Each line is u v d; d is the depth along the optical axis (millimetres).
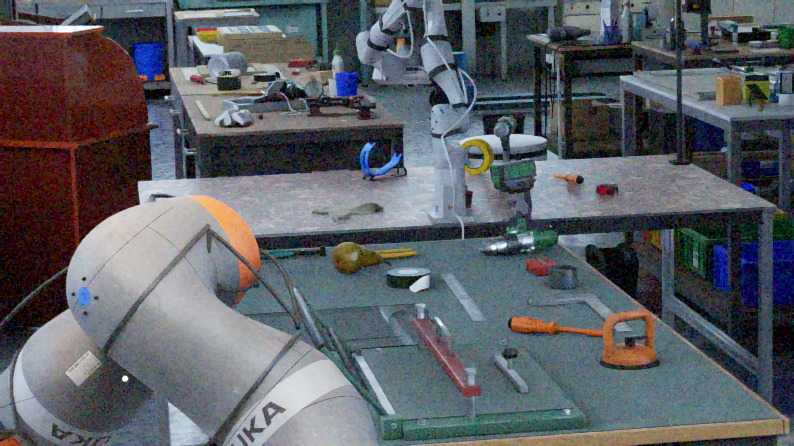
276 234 5876
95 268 1897
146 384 1922
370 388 3673
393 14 6067
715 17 14739
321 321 3860
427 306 4415
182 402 1908
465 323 4241
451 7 16266
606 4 11719
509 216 6040
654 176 6711
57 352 2034
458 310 4366
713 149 9903
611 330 3828
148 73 15957
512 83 16293
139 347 1889
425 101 15244
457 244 5120
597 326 4177
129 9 15719
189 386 1891
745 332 7584
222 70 8612
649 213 6027
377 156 7357
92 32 7787
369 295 4546
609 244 9390
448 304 4428
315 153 7320
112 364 2033
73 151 7753
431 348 3711
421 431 3390
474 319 4269
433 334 3778
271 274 4814
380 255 4841
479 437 3399
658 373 3783
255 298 4551
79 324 1931
